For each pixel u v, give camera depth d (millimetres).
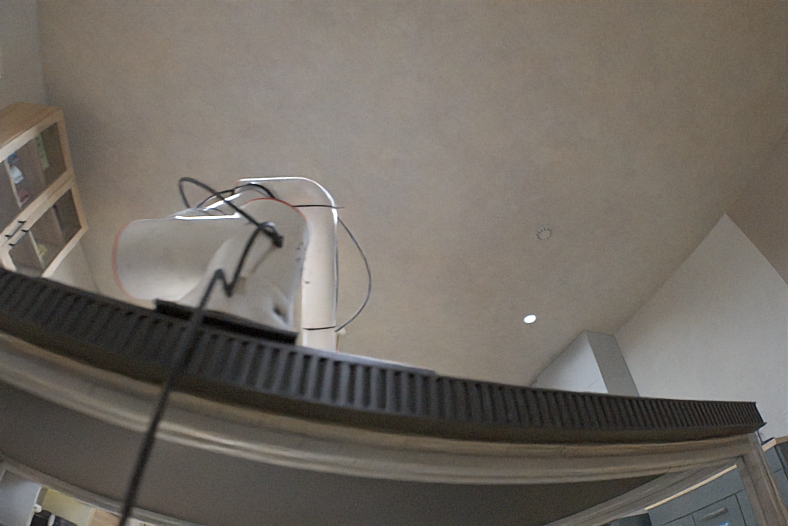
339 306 2605
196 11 1325
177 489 596
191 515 836
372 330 2786
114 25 1310
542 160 1835
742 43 1276
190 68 1499
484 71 1541
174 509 802
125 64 1447
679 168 1811
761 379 1528
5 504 1190
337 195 1999
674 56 1396
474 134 1754
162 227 443
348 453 279
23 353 236
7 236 1158
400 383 297
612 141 1736
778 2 1077
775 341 1497
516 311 2642
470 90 1605
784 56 1257
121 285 438
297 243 471
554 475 326
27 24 1151
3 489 1236
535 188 1951
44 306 232
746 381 1623
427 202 2027
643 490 590
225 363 261
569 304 2597
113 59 1420
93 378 252
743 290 1784
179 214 496
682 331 2202
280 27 1406
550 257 2288
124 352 233
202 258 425
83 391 234
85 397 232
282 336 335
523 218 2089
